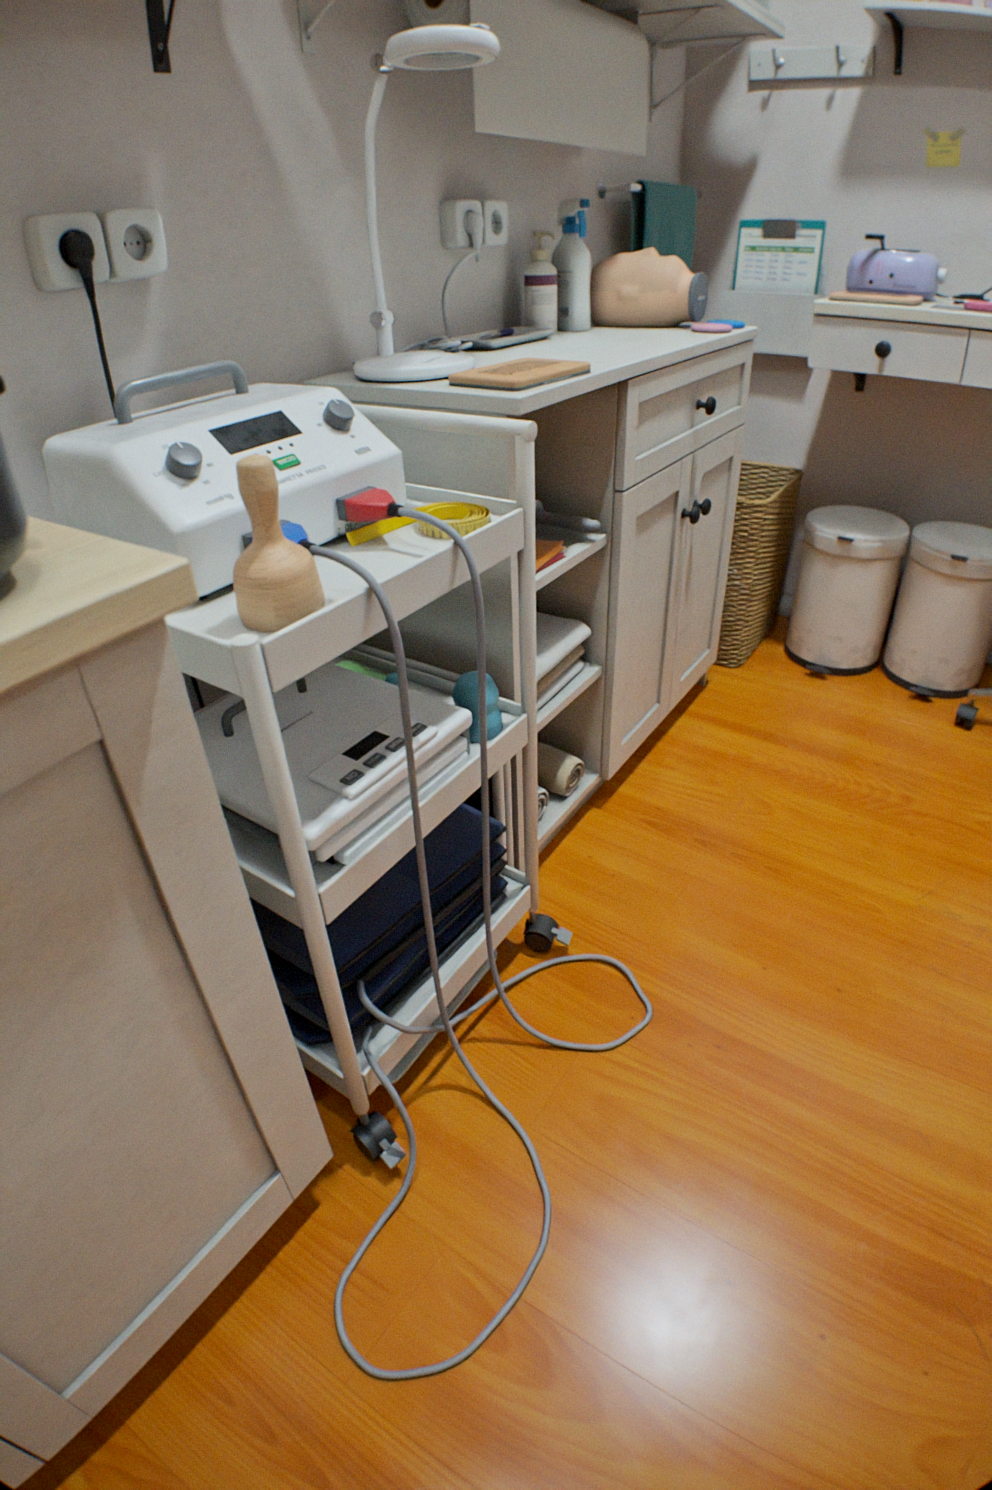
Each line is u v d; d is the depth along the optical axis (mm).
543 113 1145
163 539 692
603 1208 930
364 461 844
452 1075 1098
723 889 1383
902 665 1919
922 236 1655
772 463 2129
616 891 1390
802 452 2067
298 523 789
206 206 904
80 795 512
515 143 1335
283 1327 820
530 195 1417
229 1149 754
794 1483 660
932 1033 1107
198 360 968
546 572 1139
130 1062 613
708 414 1365
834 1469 665
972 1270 822
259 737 642
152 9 749
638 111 1365
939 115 1505
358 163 1071
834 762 1687
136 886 572
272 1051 757
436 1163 989
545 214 1473
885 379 1858
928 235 1646
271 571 644
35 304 778
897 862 1417
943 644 1817
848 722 1817
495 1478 689
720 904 1353
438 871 1042
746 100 1713
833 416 1975
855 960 1233
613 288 1486
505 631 1103
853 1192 921
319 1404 752
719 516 1675
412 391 992
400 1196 936
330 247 1081
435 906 1067
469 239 1265
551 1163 983
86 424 872
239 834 874
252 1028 721
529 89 1101
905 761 1678
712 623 1841
